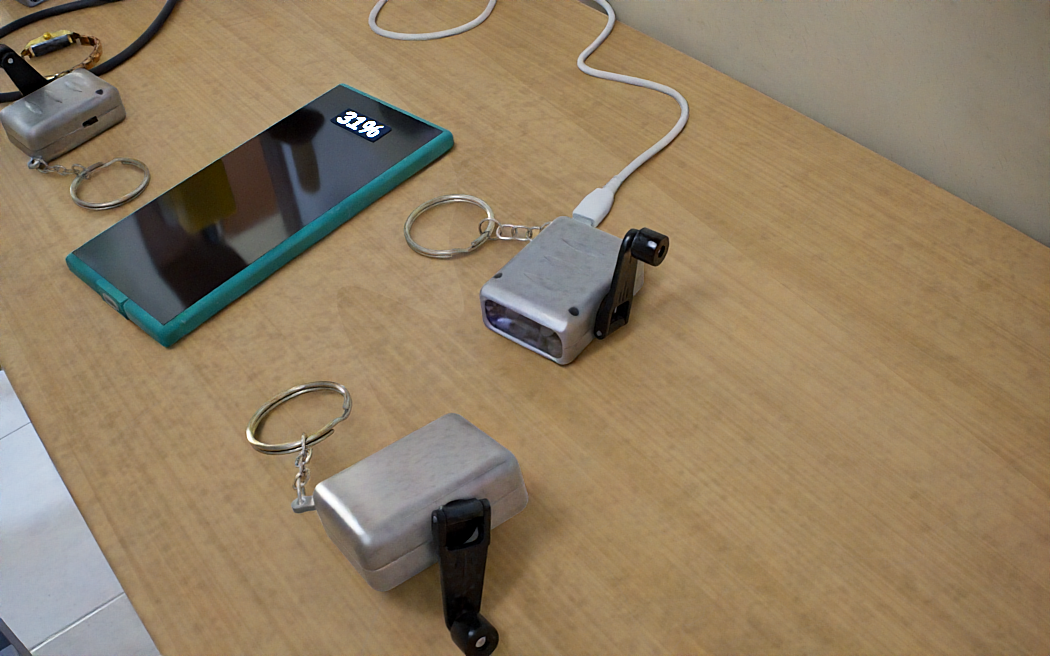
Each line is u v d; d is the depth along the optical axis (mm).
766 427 328
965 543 290
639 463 324
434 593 298
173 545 318
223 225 416
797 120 447
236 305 395
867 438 321
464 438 297
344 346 374
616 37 512
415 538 274
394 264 403
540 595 294
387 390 356
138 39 553
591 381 350
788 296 370
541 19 532
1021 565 283
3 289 418
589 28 521
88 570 1379
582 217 406
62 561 1394
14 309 408
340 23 551
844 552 293
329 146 449
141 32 571
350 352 371
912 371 339
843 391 336
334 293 395
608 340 363
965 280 366
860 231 391
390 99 490
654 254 333
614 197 420
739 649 275
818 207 403
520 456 330
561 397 346
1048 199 375
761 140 438
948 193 402
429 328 376
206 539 319
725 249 391
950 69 384
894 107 417
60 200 460
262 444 330
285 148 451
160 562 314
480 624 275
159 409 360
